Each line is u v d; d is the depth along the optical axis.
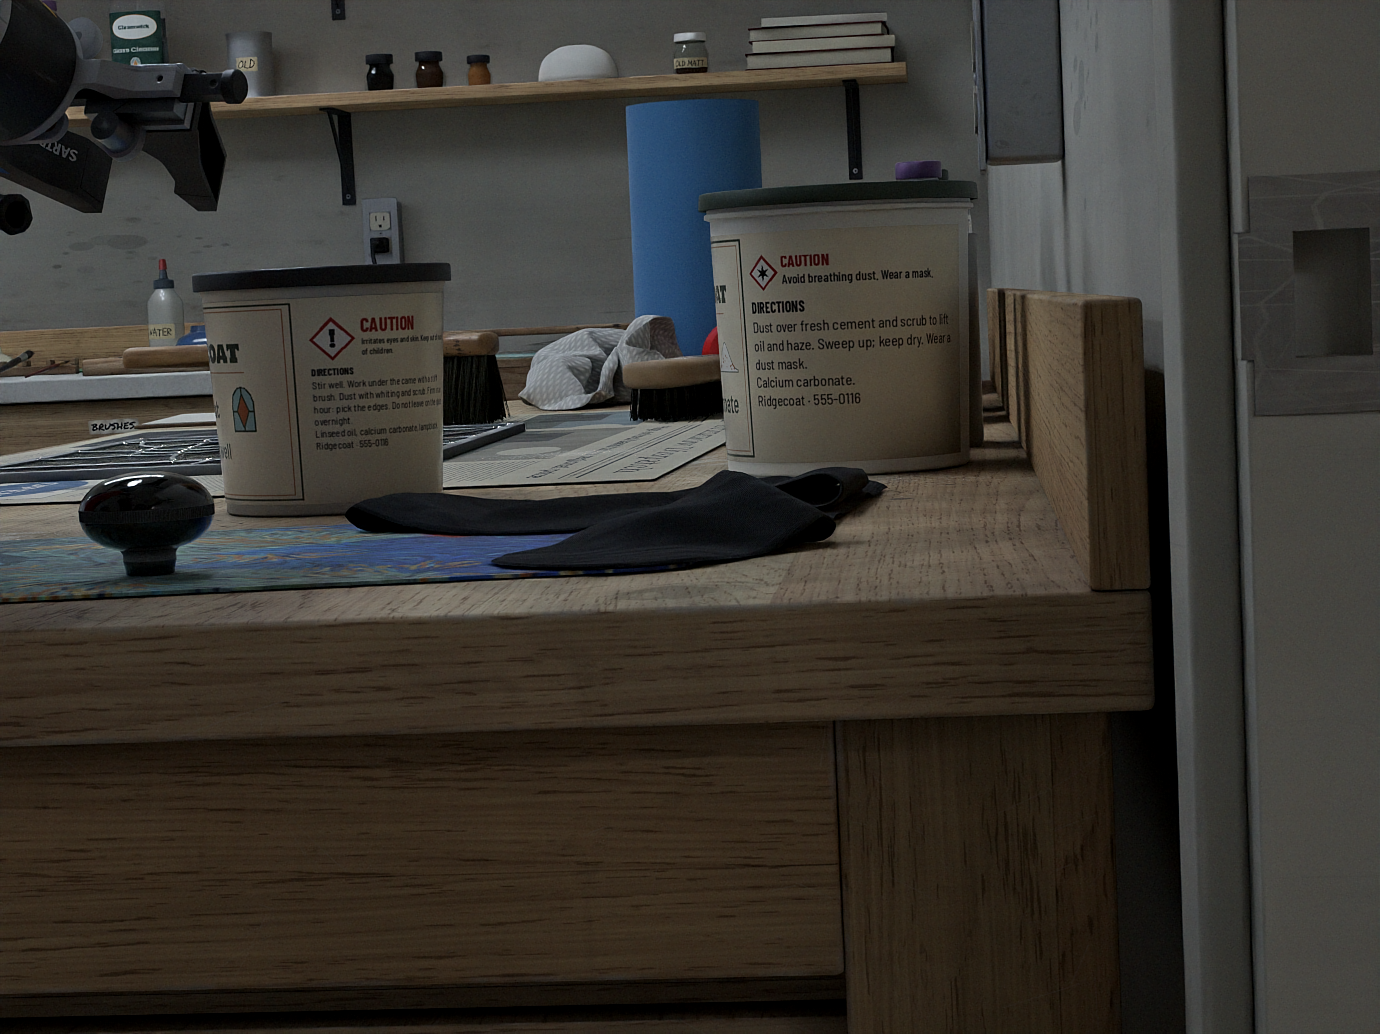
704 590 0.900
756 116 2.613
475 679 0.864
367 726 0.869
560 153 4.448
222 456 1.336
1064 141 1.640
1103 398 0.840
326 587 0.967
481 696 0.865
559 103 4.441
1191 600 0.725
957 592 0.860
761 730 0.889
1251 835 0.722
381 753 0.901
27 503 1.501
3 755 0.913
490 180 4.461
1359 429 0.691
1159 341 0.969
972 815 0.884
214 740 0.906
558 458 1.665
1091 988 0.885
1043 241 2.045
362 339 1.300
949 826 0.885
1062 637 0.847
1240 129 0.687
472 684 0.865
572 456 1.679
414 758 0.900
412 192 4.474
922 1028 0.891
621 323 4.322
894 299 1.404
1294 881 0.702
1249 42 0.685
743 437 1.439
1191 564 0.724
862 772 0.886
